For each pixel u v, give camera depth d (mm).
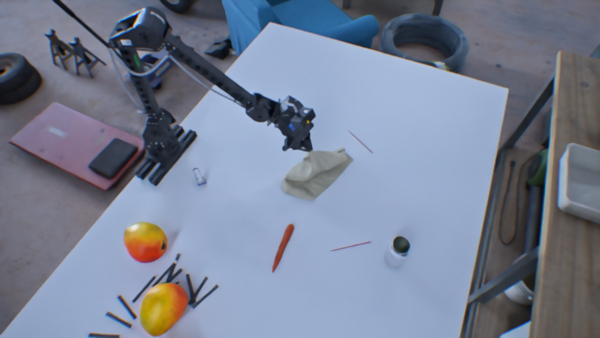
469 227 1181
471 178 1293
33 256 1968
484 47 2996
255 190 1274
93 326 1013
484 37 3076
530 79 2764
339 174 1308
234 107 1510
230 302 1052
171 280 1083
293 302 1050
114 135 2353
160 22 890
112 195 2195
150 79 2685
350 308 1039
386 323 1013
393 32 2838
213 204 1243
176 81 2787
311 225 1193
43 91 2747
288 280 1088
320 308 1040
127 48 897
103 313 1034
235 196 1260
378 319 1020
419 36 2992
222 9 3360
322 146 1385
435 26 2873
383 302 1047
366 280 1085
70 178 2271
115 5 3438
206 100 1536
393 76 1611
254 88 1575
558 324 916
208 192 1271
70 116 2459
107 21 3281
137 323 1018
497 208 1829
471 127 1433
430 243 1151
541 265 1018
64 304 1049
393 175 1304
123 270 1109
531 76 2784
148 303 946
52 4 3479
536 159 1836
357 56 1694
